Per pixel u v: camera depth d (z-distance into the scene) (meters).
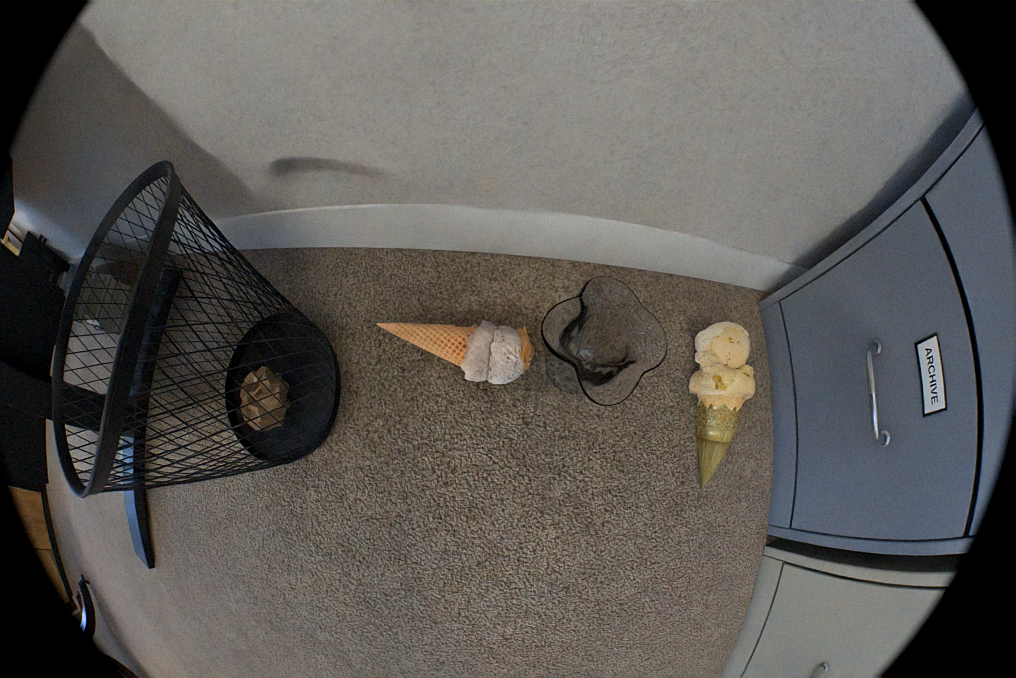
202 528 0.240
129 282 0.396
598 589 0.260
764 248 0.326
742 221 0.291
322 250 0.416
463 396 0.347
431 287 0.396
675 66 0.149
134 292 0.065
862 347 0.180
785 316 0.333
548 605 0.253
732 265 0.365
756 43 0.100
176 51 0.078
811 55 0.079
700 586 0.247
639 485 0.310
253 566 0.236
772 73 0.116
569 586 0.263
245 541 0.250
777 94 0.130
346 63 0.164
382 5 0.121
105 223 0.095
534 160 0.270
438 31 0.148
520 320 0.383
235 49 0.114
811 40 0.067
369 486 0.304
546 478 0.315
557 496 0.307
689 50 0.132
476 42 0.158
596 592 0.258
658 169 0.254
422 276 0.402
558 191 0.308
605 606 0.249
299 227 0.367
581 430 0.335
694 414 0.341
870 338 0.168
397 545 0.279
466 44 0.159
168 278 0.364
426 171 0.291
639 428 0.336
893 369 0.126
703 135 0.201
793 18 0.061
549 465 0.321
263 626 0.190
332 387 0.341
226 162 0.239
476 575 0.269
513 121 0.228
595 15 0.127
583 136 0.235
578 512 0.300
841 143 0.130
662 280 0.410
